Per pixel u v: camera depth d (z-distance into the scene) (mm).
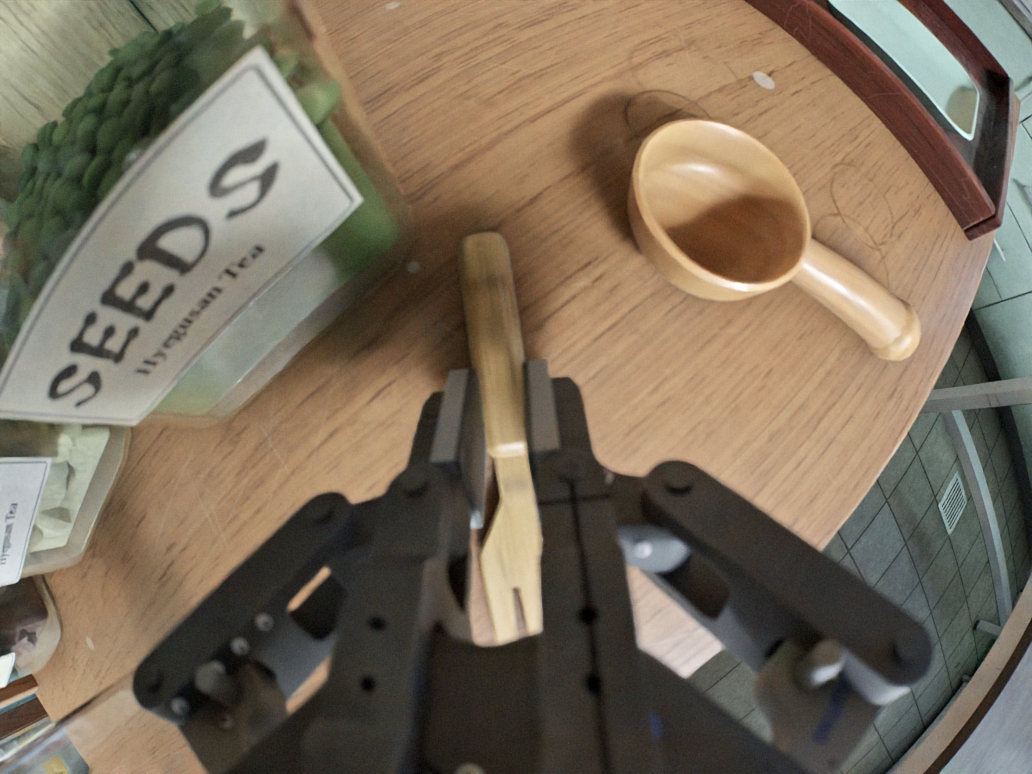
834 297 111
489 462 127
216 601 55
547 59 143
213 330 83
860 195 136
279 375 131
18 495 70
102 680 115
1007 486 868
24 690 93
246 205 63
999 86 146
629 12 147
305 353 131
